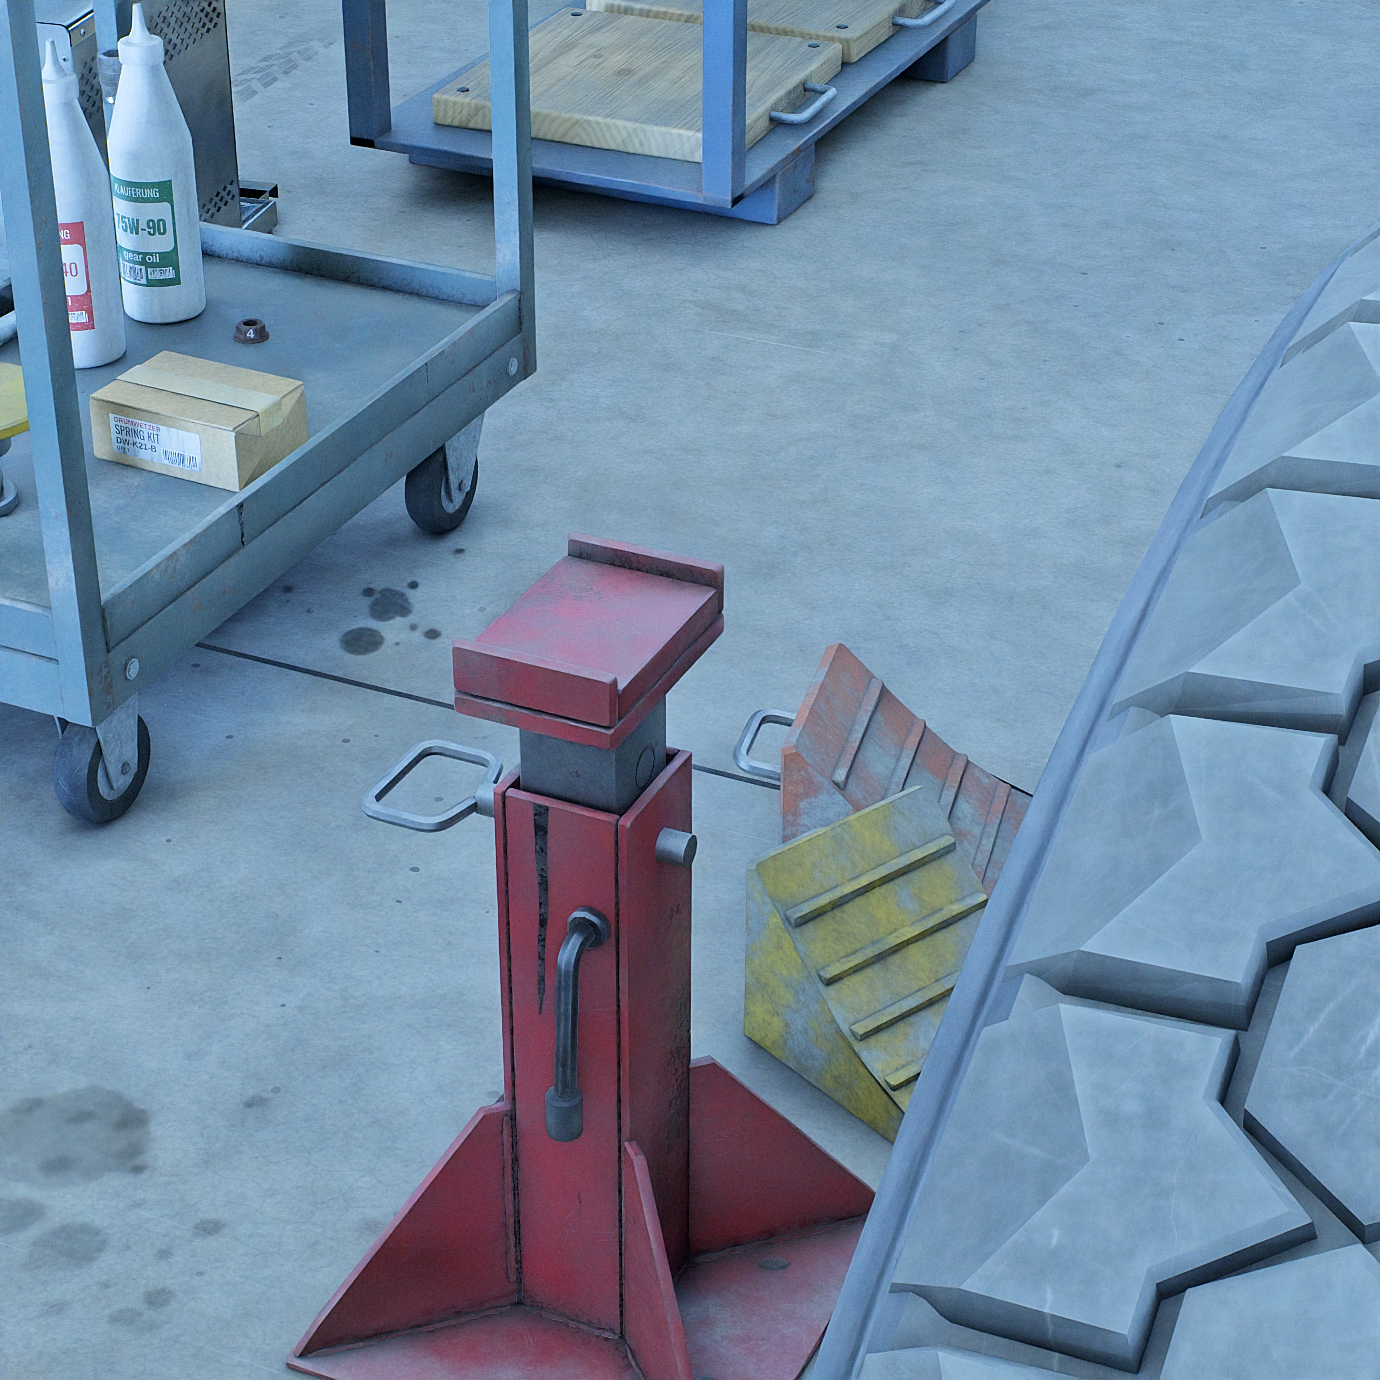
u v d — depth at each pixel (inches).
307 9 167.40
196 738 96.50
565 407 119.61
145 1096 79.89
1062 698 99.11
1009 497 112.56
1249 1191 18.14
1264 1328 17.66
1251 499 22.19
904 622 103.75
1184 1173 18.33
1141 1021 19.02
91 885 88.88
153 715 97.79
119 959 85.51
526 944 66.33
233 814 92.44
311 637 102.55
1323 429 22.56
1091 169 144.76
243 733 96.80
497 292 107.61
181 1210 75.74
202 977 84.75
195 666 100.70
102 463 96.89
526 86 103.82
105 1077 80.61
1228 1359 17.63
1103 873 20.20
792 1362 70.52
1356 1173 18.01
